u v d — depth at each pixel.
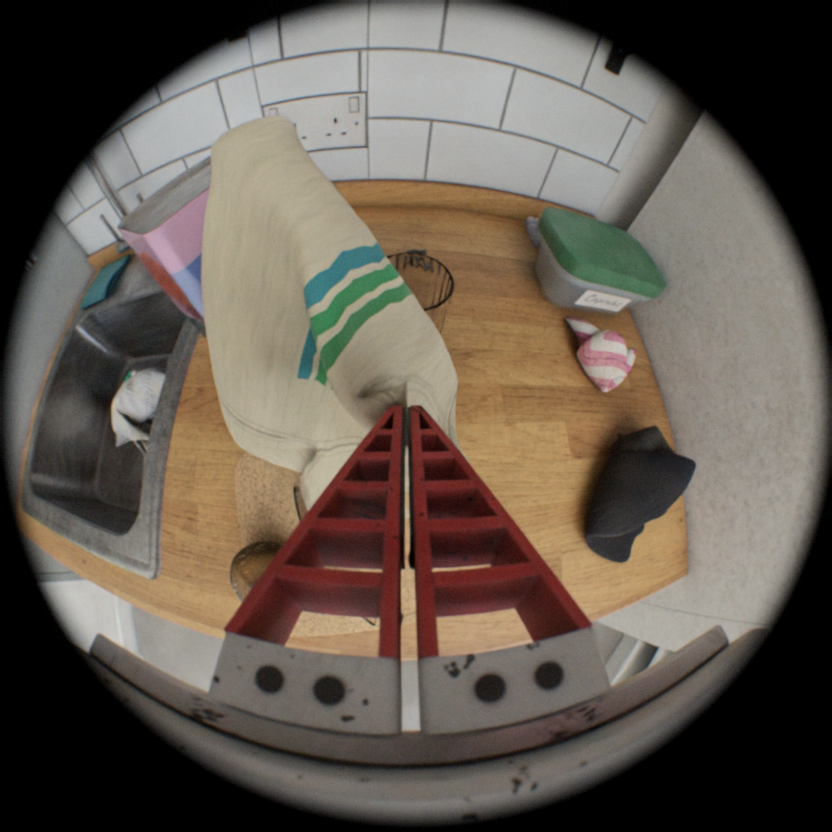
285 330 0.102
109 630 0.511
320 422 0.146
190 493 0.214
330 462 0.166
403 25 0.117
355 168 0.324
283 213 0.062
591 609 0.203
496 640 0.192
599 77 0.143
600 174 0.298
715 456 0.209
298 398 0.126
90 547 0.161
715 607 0.154
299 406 0.130
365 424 0.106
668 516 0.241
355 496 0.065
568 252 0.242
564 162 0.295
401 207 0.389
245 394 0.110
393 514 0.057
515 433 0.264
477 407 0.270
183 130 0.180
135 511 0.327
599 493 0.226
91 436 0.328
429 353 0.148
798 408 0.099
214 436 0.237
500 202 0.378
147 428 0.362
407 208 0.389
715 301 0.195
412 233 0.362
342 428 0.157
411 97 0.220
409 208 0.389
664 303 0.280
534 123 0.242
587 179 0.314
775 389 0.128
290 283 0.088
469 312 0.313
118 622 0.586
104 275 0.300
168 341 0.410
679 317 0.258
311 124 0.241
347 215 0.077
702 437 0.231
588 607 0.204
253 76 0.147
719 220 0.152
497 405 0.273
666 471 0.194
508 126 0.254
